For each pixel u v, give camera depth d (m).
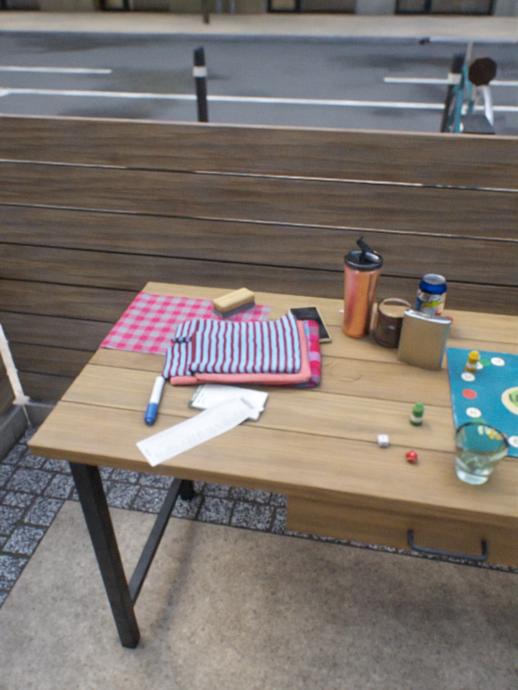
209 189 1.525
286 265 1.610
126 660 1.475
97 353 1.255
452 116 3.857
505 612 1.573
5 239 1.749
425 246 1.497
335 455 0.999
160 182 1.541
